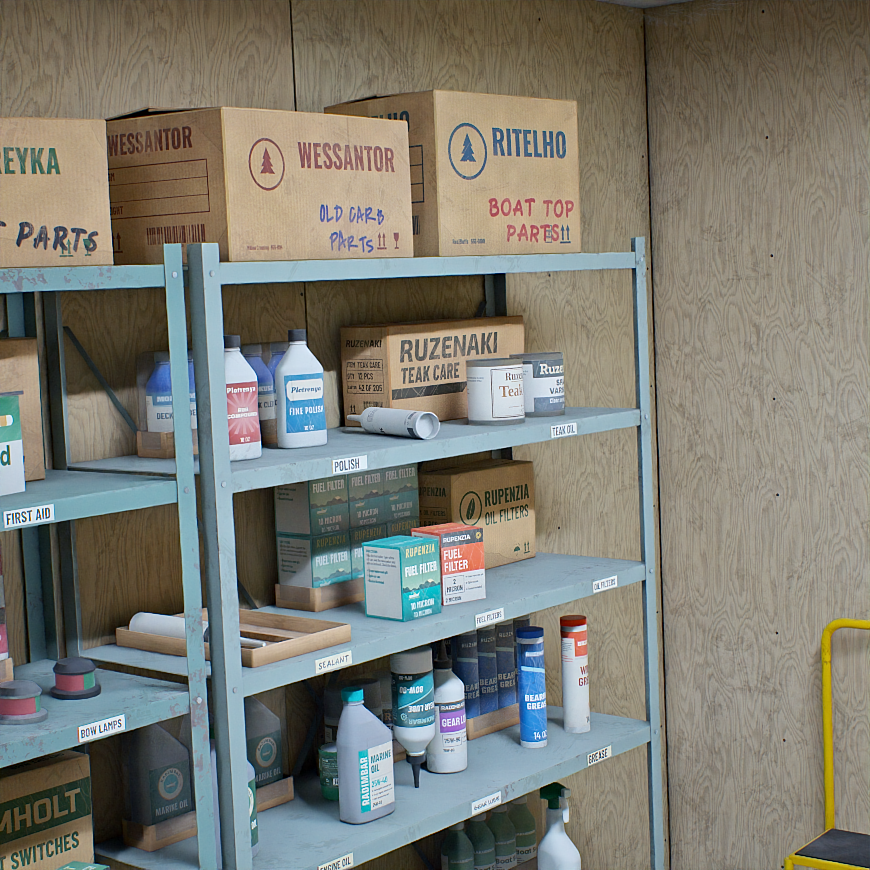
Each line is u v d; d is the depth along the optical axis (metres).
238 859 2.618
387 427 3.065
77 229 2.389
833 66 3.813
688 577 4.202
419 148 3.055
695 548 4.180
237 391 2.738
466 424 3.262
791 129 3.896
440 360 3.337
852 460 3.880
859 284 3.825
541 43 3.811
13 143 2.314
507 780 3.166
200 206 2.627
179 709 2.521
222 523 2.573
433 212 3.047
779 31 3.891
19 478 2.440
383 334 3.230
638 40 4.107
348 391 3.308
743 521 4.083
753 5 3.927
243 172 2.617
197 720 2.545
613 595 4.094
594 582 3.334
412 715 3.093
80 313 2.854
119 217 2.740
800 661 4.021
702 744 4.224
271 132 2.665
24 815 2.571
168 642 2.800
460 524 3.214
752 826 4.154
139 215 2.711
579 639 3.456
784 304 3.953
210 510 2.571
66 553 2.816
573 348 3.939
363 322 3.389
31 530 2.781
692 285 4.110
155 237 2.695
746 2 3.938
